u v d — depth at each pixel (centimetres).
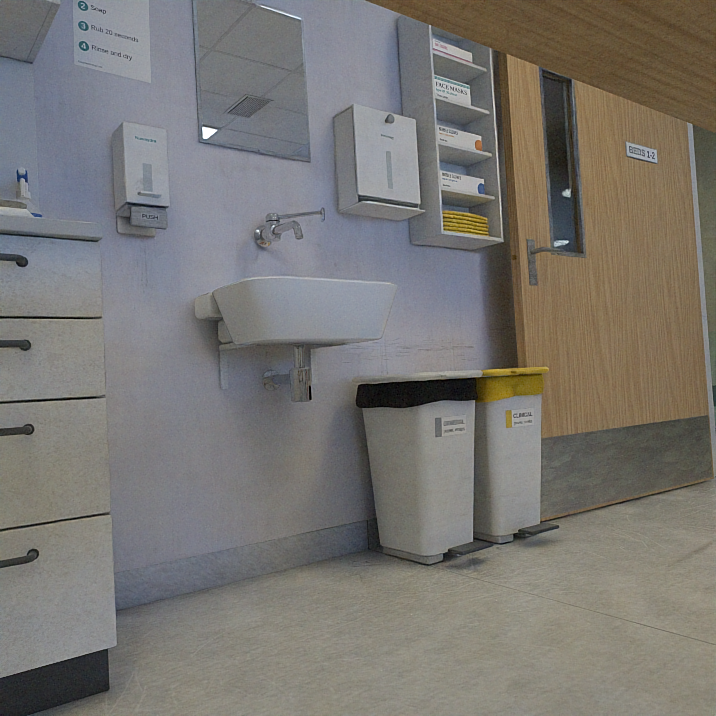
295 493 211.3
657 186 309.9
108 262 180.9
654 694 114.9
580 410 267.5
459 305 260.8
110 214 182.0
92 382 124.4
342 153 224.8
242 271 205.0
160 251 189.8
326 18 230.6
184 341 192.4
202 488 192.8
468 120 261.0
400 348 241.2
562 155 307.3
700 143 515.4
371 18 242.9
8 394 115.8
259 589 187.8
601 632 143.3
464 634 146.5
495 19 42.8
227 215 203.2
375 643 144.2
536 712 111.0
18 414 116.6
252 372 204.9
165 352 188.8
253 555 200.5
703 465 317.3
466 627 150.5
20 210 127.0
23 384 117.4
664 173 314.0
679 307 314.1
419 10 41.3
